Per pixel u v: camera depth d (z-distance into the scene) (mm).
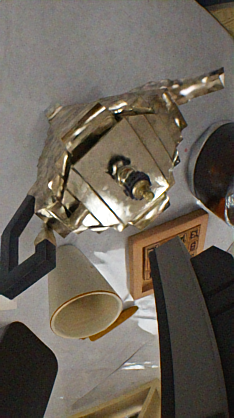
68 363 598
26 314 468
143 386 778
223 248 419
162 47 227
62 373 631
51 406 789
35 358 68
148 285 441
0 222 351
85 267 317
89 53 236
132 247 372
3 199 332
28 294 436
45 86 256
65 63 242
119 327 527
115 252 398
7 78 249
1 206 338
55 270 339
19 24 217
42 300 448
